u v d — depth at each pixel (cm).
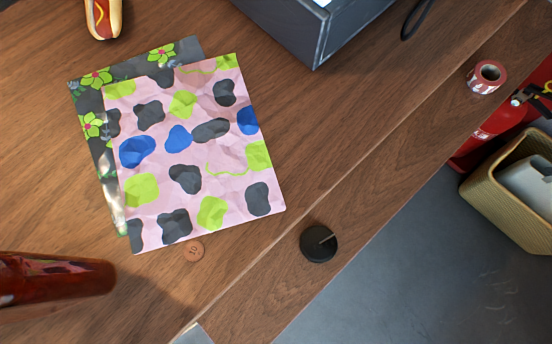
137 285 36.9
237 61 45.3
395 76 44.2
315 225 61.4
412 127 67.5
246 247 37.9
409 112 42.7
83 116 43.0
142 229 38.4
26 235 38.7
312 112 42.8
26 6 48.5
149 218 38.8
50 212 39.4
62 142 42.1
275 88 43.9
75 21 47.6
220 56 45.3
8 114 43.4
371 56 45.2
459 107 68.7
